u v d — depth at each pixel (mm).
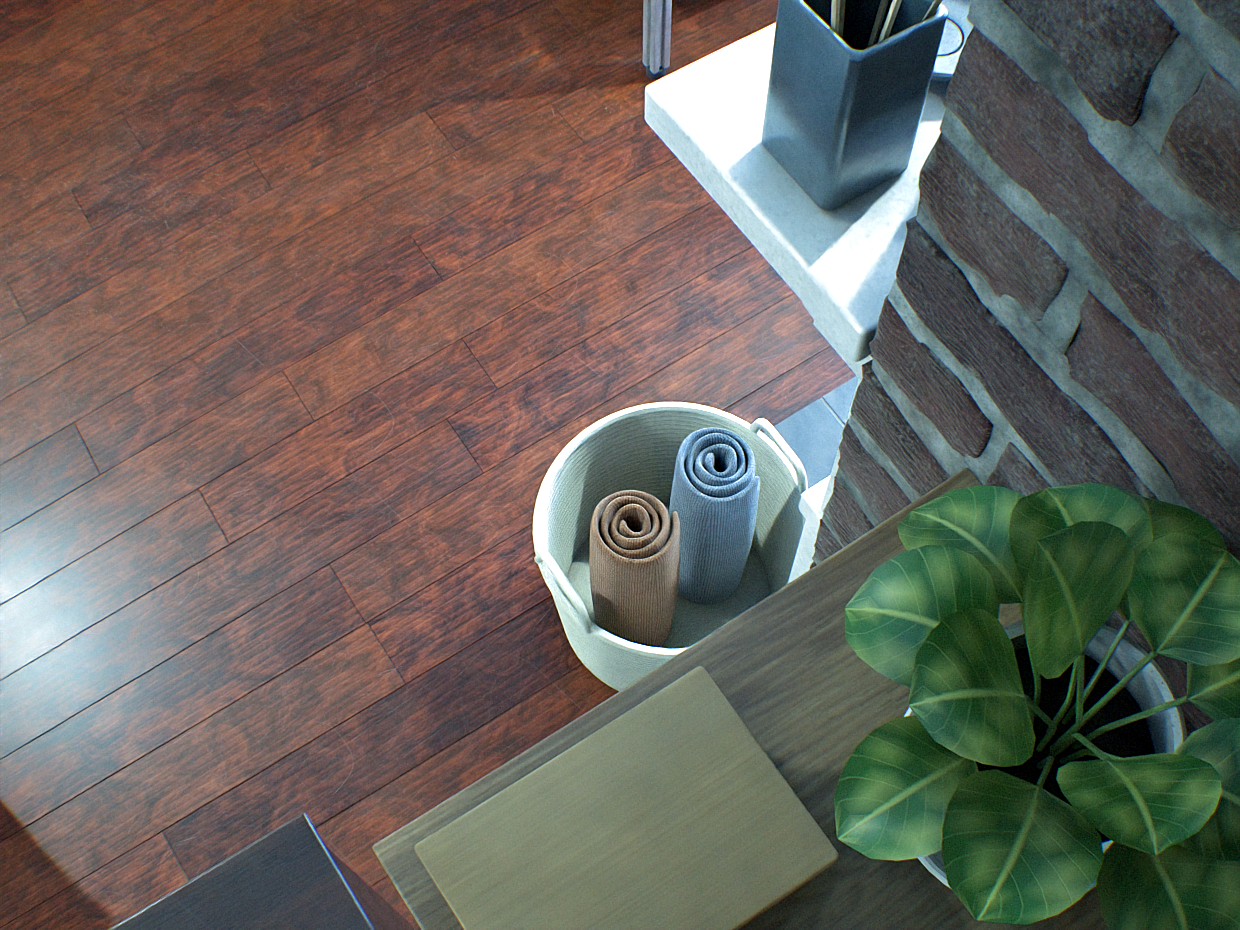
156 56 2417
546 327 2158
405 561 1992
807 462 2056
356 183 2282
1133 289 543
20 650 1933
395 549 2000
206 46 2424
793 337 2148
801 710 663
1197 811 451
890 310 737
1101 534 483
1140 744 577
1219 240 484
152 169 2303
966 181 613
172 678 1916
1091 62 492
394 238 2233
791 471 1750
